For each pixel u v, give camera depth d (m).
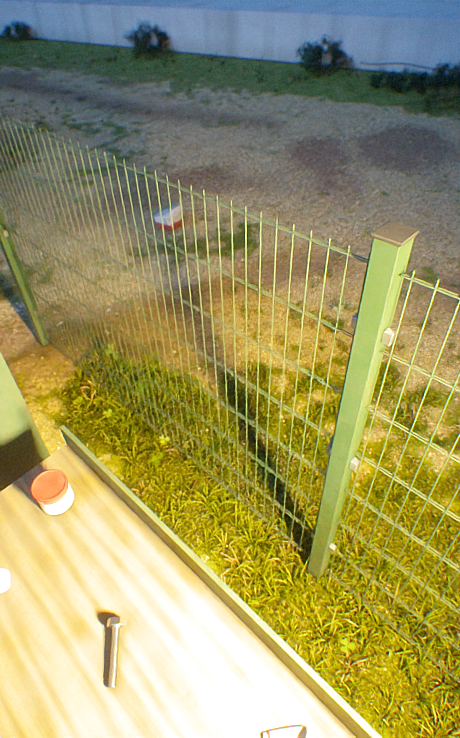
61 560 1.222
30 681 1.035
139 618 1.112
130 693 1.008
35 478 1.306
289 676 1.012
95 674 1.037
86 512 1.314
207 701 0.990
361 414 1.279
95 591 1.162
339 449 1.408
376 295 1.020
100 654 1.064
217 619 1.100
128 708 0.990
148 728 0.964
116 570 1.195
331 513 1.635
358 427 1.319
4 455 1.755
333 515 1.633
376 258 0.972
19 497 1.361
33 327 3.111
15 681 1.037
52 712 0.993
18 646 1.086
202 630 1.085
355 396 1.236
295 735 0.935
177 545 1.154
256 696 0.990
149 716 0.978
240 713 0.972
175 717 0.974
